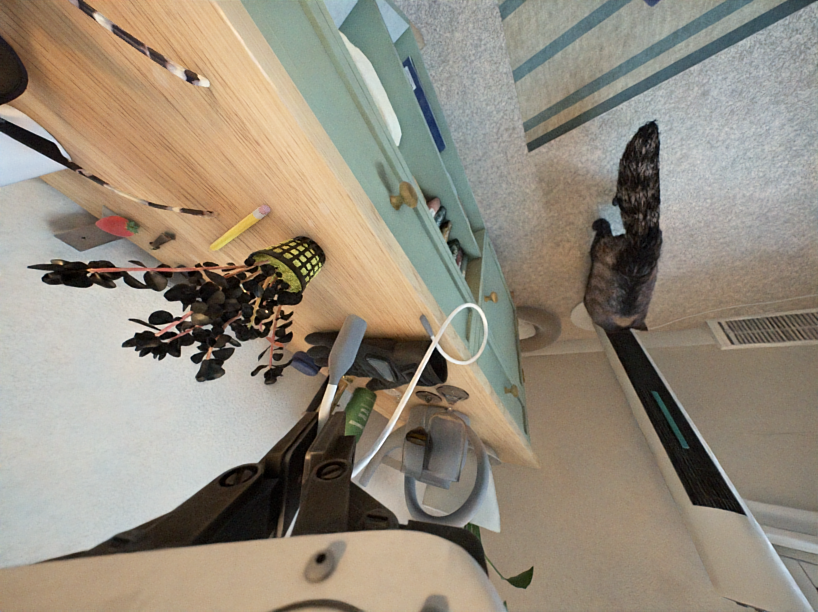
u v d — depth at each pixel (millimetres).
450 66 608
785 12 434
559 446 924
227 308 144
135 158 186
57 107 170
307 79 181
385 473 581
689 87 530
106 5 117
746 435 709
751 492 631
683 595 571
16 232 231
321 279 238
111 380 260
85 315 255
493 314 601
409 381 277
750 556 432
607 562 662
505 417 387
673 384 891
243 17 117
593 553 686
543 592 679
